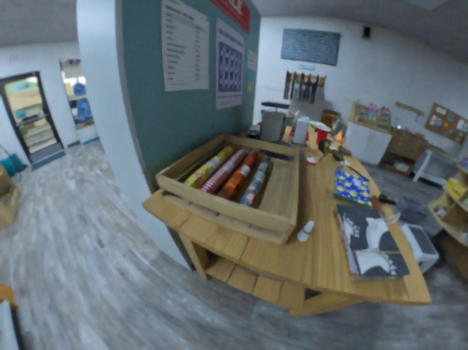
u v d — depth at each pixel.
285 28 2.052
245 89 0.826
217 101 0.582
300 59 2.272
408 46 1.165
